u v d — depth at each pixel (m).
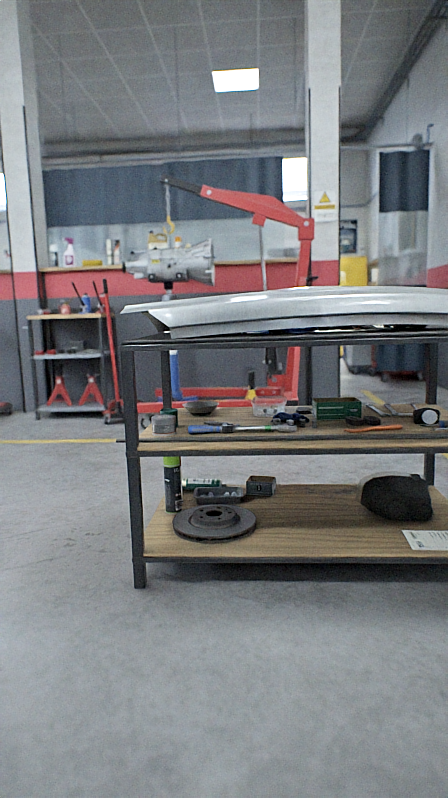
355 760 1.048
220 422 1.942
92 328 4.952
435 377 2.212
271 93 7.734
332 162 4.515
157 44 6.228
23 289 4.861
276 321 1.665
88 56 6.462
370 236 9.201
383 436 1.665
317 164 4.526
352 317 1.669
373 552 1.671
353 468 2.958
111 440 3.804
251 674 1.306
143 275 4.291
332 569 1.819
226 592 1.692
